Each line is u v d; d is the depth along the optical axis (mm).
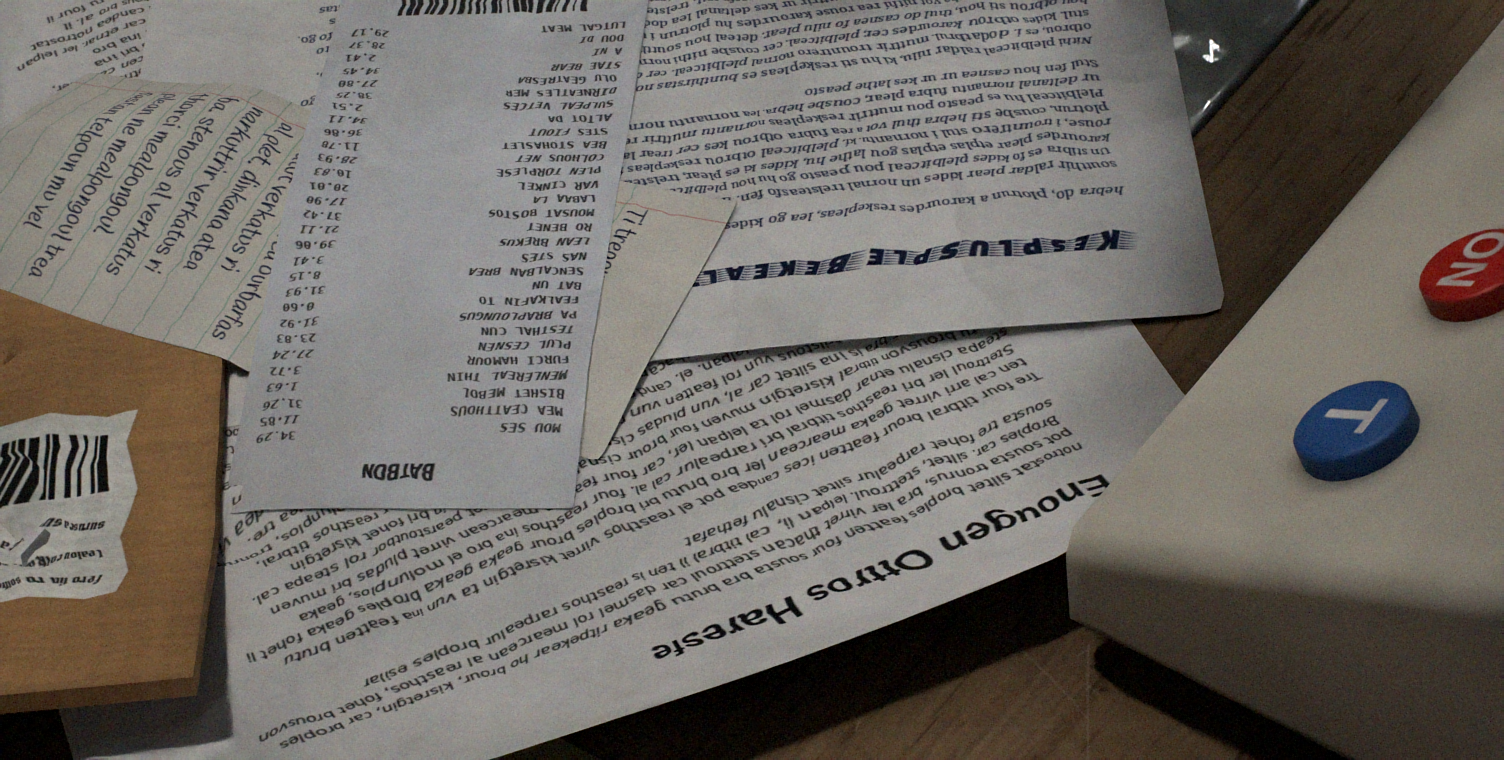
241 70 662
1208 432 515
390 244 619
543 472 577
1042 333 590
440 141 639
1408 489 475
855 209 613
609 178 625
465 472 579
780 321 594
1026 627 544
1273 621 485
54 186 634
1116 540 505
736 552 562
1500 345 494
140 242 625
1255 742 522
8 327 612
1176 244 601
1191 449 513
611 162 629
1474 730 469
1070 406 576
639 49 651
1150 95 628
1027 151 620
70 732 552
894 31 646
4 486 583
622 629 553
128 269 622
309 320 609
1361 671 479
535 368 592
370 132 642
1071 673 536
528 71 651
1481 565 451
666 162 628
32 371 606
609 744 538
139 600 557
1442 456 478
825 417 581
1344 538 473
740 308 598
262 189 632
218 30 671
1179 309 589
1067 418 575
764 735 535
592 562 564
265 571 572
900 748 530
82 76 667
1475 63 573
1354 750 494
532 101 644
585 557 565
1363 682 480
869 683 540
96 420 596
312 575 570
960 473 569
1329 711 492
